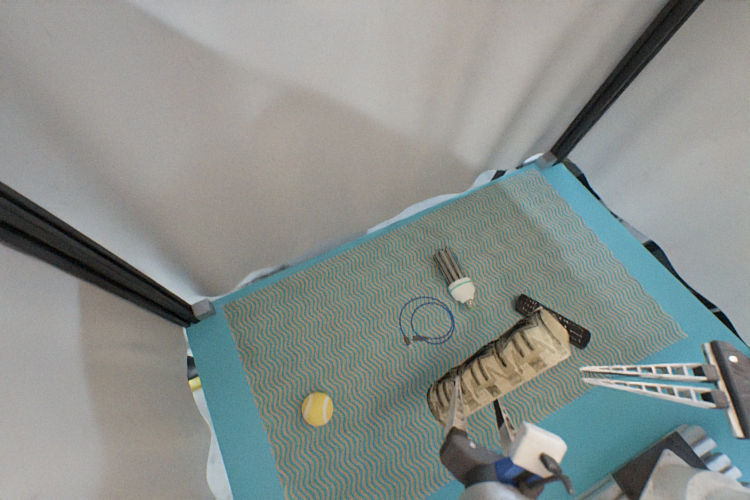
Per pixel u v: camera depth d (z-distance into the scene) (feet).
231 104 1.413
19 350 1.249
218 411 2.415
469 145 2.688
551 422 2.417
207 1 1.078
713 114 2.342
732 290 2.670
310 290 2.820
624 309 2.790
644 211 2.987
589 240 3.070
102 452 1.340
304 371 2.540
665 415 2.454
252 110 1.482
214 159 1.659
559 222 3.149
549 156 3.346
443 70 1.856
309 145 1.922
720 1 2.142
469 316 2.744
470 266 2.938
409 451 2.322
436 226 3.108
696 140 2.466
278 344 2.624
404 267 2.924
